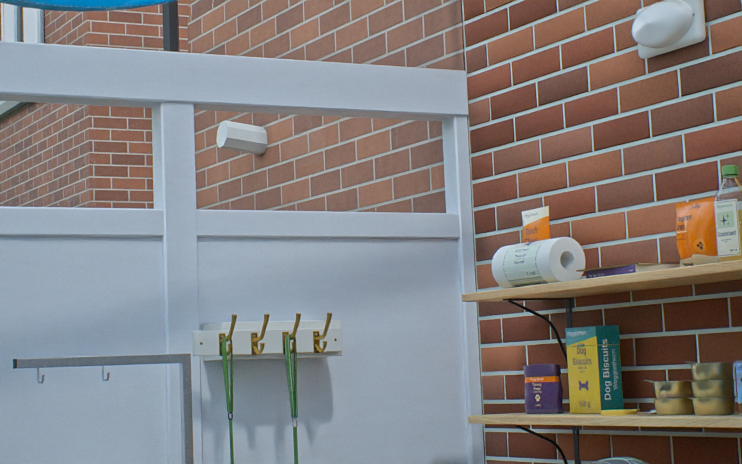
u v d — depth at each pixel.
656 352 3.590
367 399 4.106
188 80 3.968
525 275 3.665
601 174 3.794
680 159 3.534
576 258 3.620
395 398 4.145
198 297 3.912
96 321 3.796
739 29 3.371
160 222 3.893
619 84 3.749
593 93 3.840
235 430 3.923
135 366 3.826
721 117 3.415
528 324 4.054
